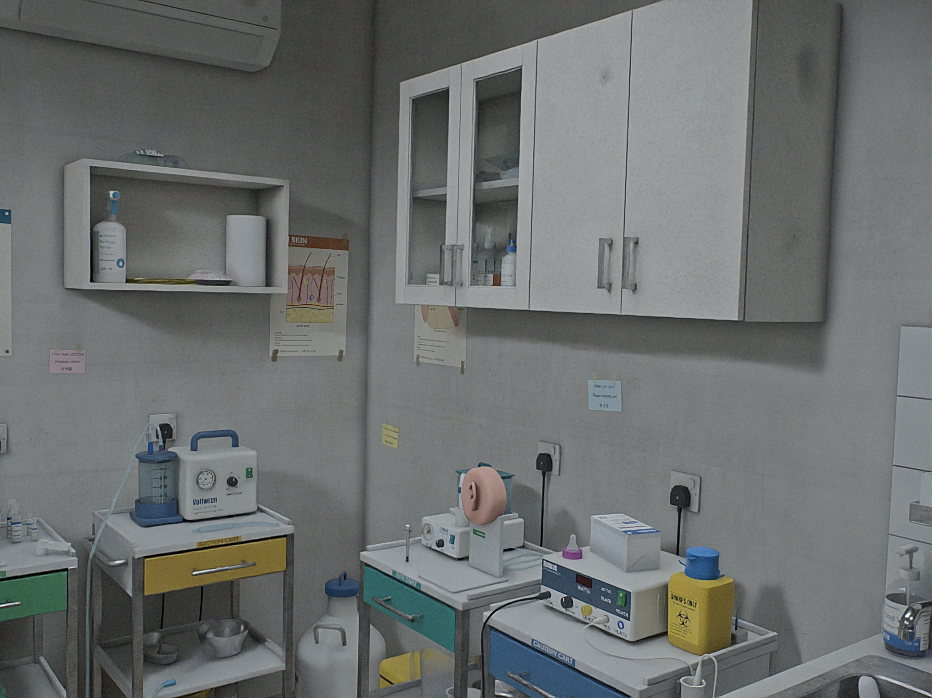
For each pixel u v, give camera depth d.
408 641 3.136
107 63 2.712
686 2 1.763
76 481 2.738
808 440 1.888
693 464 2.131
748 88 1.653
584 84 1.992
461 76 2.358
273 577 3.157
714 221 1.718
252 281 2.856
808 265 1.804
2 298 2.582
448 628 2.078
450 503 2.922
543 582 2.006
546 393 2.542
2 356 2.593
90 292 2.726
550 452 2.519
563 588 1.954
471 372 2.821
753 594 2.003
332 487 3.276
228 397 3.013
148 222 2.805
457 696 2.053
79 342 2.717
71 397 2.714
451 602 2.066
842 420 1.826
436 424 2.979
